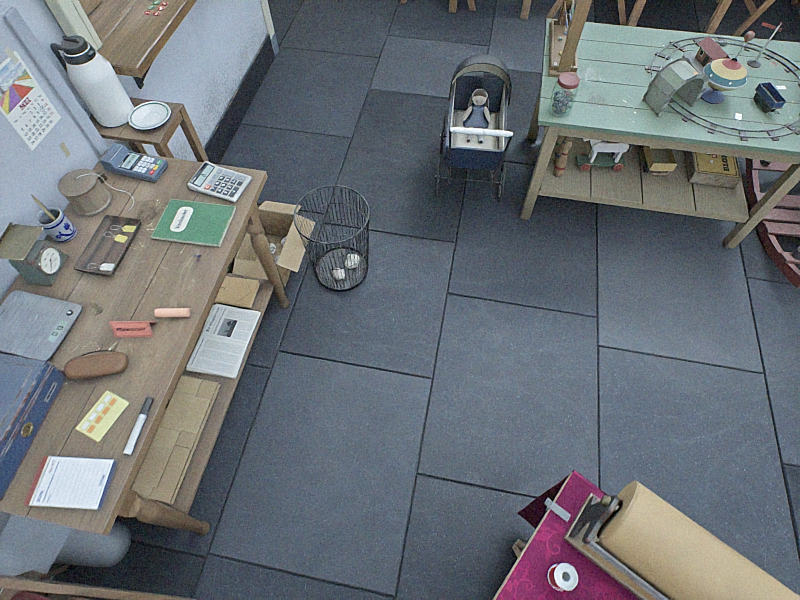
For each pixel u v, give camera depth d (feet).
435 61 10.198
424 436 6.285
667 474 6.012
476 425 6.347
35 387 3.766
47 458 3.721
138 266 4.642
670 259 7.613
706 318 7.085
